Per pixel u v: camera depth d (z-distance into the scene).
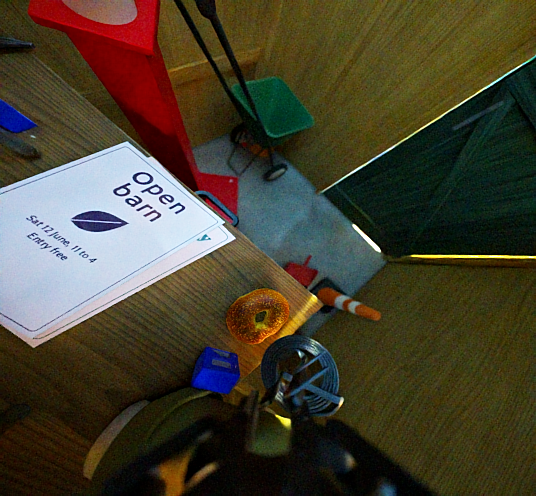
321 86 0.783
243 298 0.246
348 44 0.621
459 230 0.895
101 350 0.213
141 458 0.077
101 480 0.131
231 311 0.240
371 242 1.475
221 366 0.226
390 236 1.260
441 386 0.629
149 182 0.244
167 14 0.525
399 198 0.973
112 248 0.224
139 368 0.222
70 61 0.497
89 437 0.202
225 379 0.204
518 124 0.522
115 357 0.217
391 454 0.555
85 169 0.225
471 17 0.440
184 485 0.081
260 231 1.210
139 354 0.224
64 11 0.222
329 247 1.353
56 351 0.202
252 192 1.224
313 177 1.294
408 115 0.668
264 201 1.242
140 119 0.397
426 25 0.490
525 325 0.646
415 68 0.565
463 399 0.572
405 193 0.926
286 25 0.692
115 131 0.243
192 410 0.170
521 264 0.796
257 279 0.277
